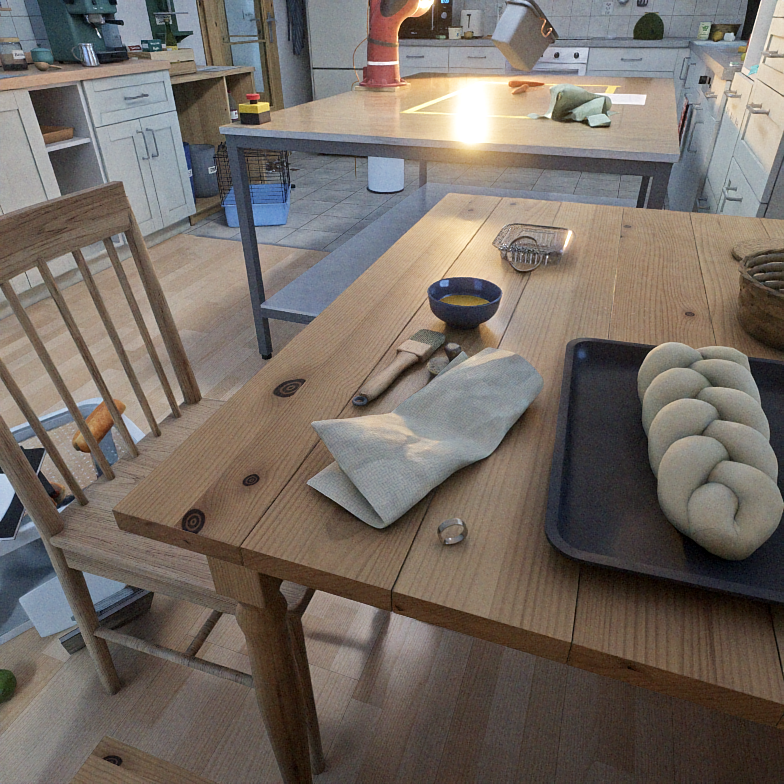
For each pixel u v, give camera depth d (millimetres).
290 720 739
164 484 534
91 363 940
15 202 2437
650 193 1463
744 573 442
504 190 3380
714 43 3685
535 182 4453
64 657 1208
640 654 389
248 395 656
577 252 1028
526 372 614
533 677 1162
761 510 435
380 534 481
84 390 2062
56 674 1177
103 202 937
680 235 1099
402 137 1603
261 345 2200
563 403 598
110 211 953
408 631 1251
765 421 518
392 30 2400
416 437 544
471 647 1218
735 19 4341
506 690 1141
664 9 4449
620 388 658
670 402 548
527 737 1067
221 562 577
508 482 532
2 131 2342
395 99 2281
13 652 1219
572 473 537
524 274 946
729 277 927
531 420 611
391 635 1243
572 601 425
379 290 898
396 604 441
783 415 612
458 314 748
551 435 589
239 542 475
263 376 690
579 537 474
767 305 717
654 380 569
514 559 457
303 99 5456
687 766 1023
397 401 643
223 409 634
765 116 1635
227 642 1233
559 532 463
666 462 480
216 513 503
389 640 1233
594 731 1074
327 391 662
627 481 529
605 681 1154
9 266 810
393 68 2496
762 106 1659
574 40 4233
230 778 1015
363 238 2696
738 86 2092
